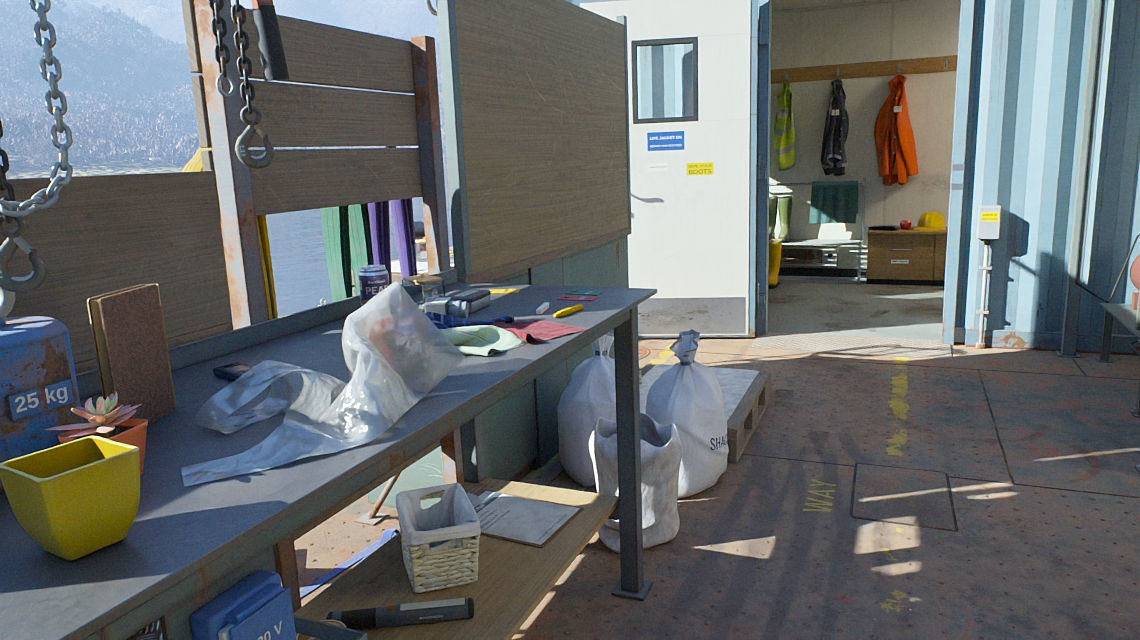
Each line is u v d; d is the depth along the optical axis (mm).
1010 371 3976
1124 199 4078
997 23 4131
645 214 4789
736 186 4679
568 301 1873
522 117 2706
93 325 1000
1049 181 4179
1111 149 4044
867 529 2412
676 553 2315
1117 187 4066
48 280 1233
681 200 4742
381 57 2065
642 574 2124
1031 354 4273
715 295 4828
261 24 1103
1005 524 2409
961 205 4353
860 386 3834
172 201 1435
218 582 786
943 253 6232
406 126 2181
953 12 6223
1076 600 2002
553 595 2120
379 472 1025
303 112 1808
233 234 1592
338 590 1701
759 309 4909
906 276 6372
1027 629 1891
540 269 2908
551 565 1769
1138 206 4077
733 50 4528
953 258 4421
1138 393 3284
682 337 2736
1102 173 4084
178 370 1373
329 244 2046
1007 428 3204
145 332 1079
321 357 1425
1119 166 4045
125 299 1038
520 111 2690
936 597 2039
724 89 4578
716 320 4857
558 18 2946
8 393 854
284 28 1742
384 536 2459
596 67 3322
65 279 1258
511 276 2712
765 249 4821
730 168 4663
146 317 1082
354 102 1972
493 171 2533
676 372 2702
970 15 4159
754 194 4677
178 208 1448
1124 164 4040
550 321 1655
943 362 4188
